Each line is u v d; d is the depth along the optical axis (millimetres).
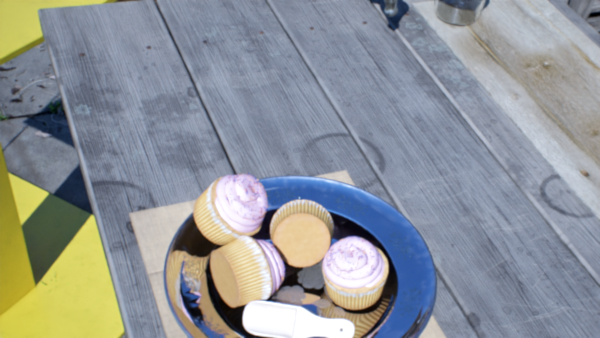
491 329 747
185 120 920
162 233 781
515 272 805
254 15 1106
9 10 1181
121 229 785
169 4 1099
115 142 878
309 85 1000
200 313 681
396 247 767
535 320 762
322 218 739
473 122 984
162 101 941
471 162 926
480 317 756
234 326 704
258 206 722
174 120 918
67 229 1790
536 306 775
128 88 951
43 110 2101
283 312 707
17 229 1536
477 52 1100
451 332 738
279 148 903
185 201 823
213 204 709
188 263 720
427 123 972
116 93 941
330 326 704
